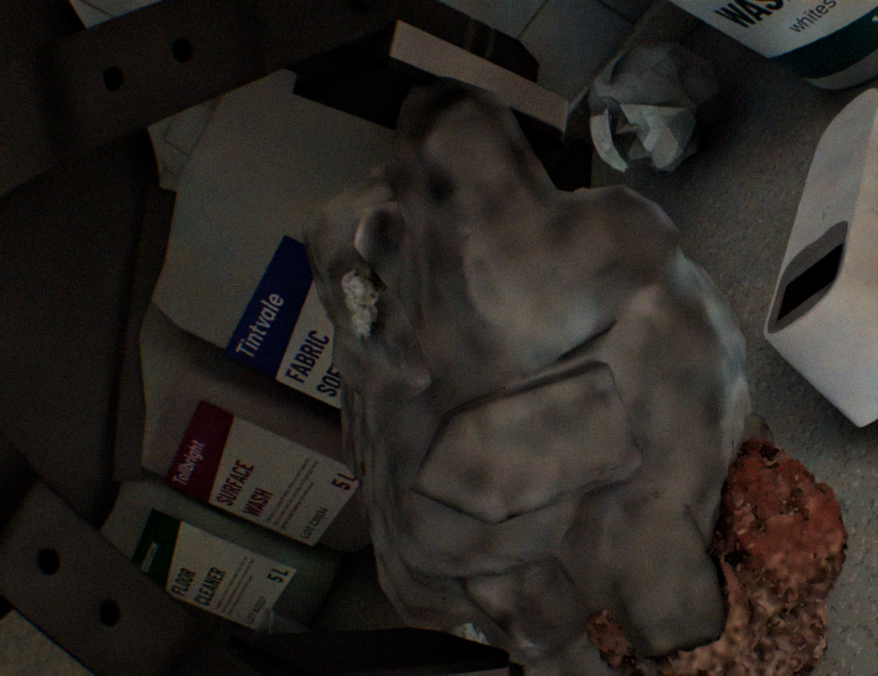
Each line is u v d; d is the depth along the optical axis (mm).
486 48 145
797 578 147
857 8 422
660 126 532
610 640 133
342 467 698
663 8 657
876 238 351
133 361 97
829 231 358
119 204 93
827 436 380
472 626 168
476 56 138
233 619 823
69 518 84
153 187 98
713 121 567
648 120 531
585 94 697
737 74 583
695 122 537
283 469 695
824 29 432
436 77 132
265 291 585
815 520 150
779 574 145
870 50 441
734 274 485
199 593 794
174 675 96
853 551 344
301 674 120
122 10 633
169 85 92
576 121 710
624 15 709
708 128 581
